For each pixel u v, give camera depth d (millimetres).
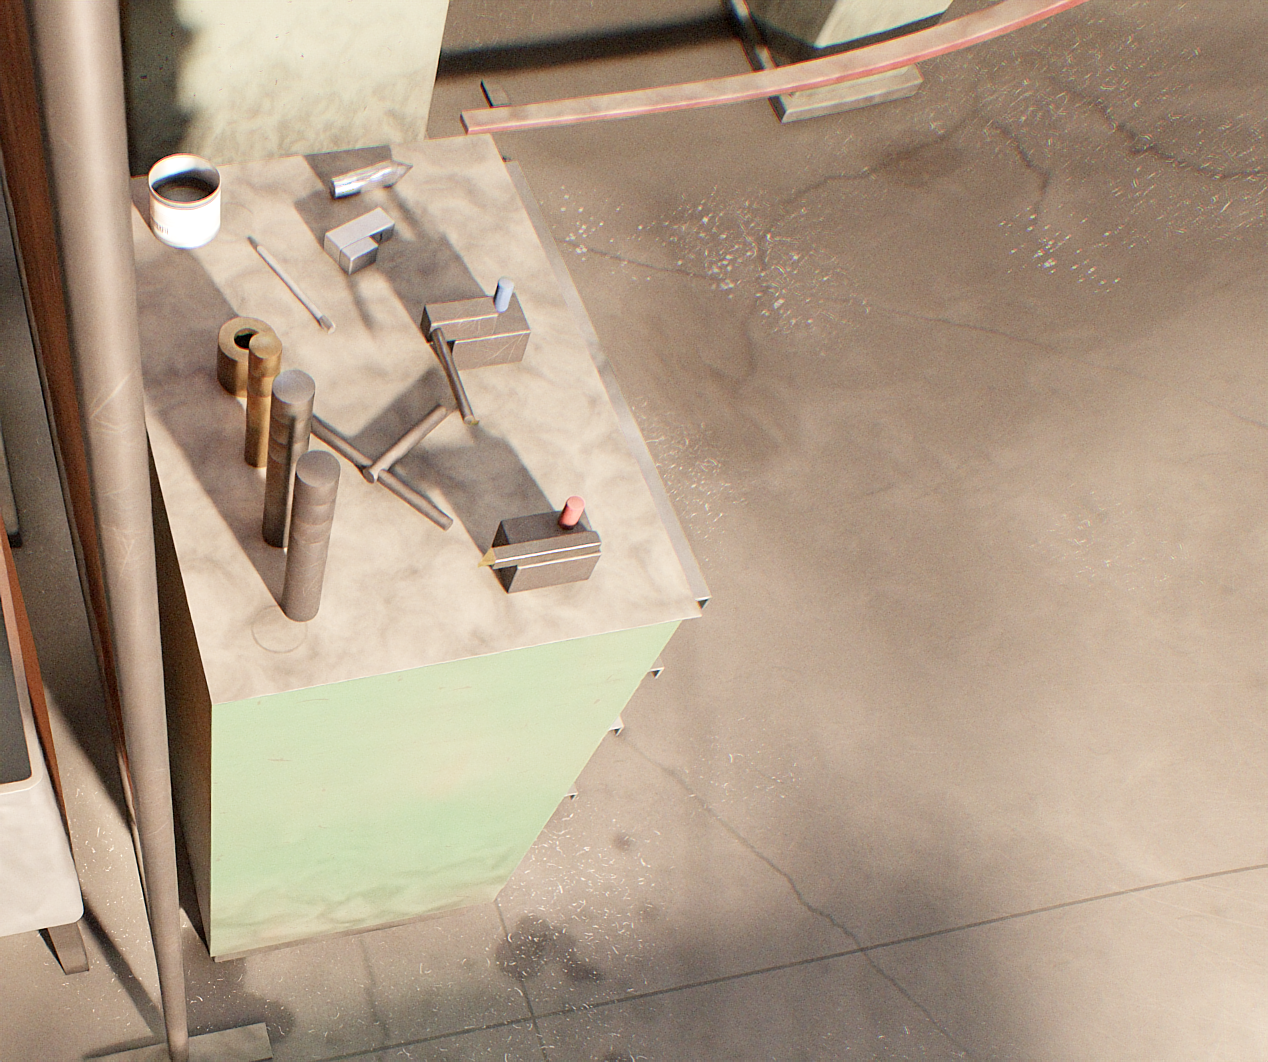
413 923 2009
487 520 1215
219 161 2580
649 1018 1954
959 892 2040
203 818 1500
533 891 2032
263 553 1198
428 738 1312
